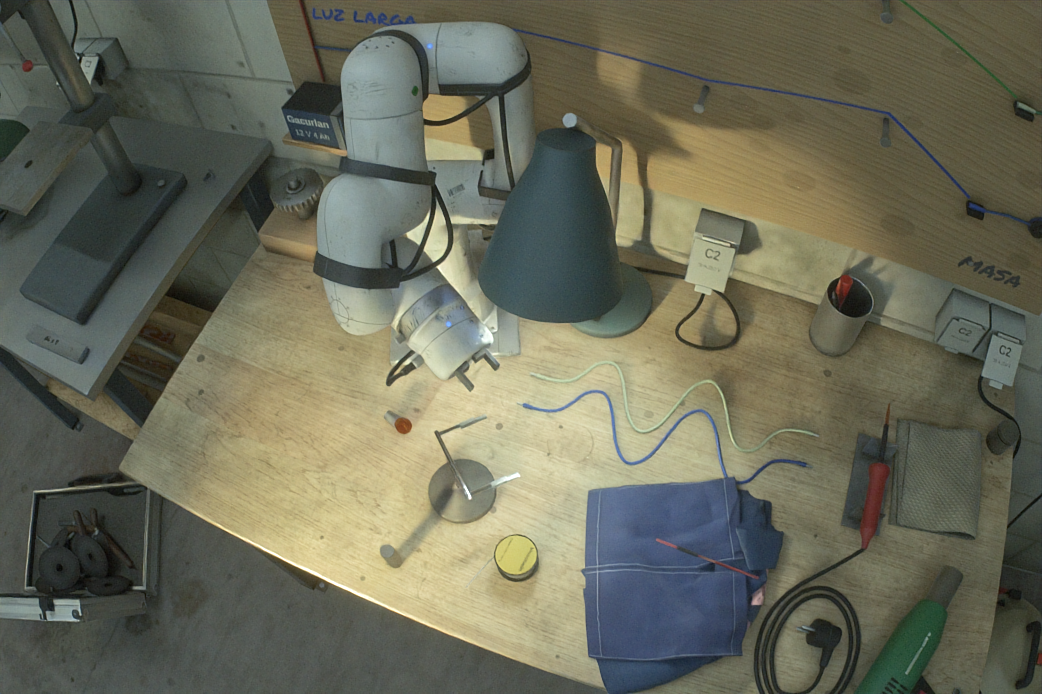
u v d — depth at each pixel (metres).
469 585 0.892
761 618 0.839
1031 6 0.518
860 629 0.813
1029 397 1.017
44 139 0.974
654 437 0.984
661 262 1.141
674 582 0.868
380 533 0.936
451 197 0.862
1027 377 0.983
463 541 0.924
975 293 0.906
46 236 1.202
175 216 1.185
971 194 0.753
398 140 0.670
